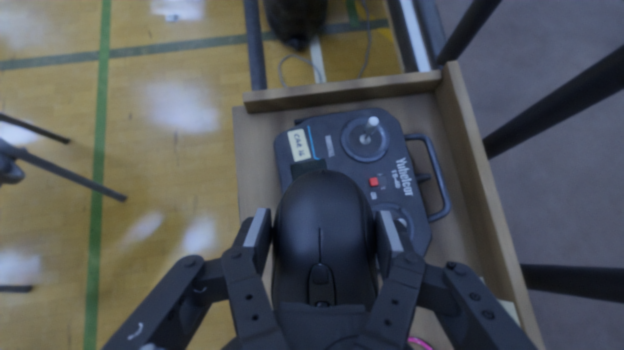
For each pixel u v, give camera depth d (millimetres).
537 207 515
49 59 1494
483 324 97
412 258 124
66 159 1361
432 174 361
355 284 149
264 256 154
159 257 1254
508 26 612
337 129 327
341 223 152
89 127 1403
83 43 1522
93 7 1580
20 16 1560
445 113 369
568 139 549
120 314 1196
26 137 1387
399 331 89
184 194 1325
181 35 1540
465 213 349
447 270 120
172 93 1453
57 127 1401
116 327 1183
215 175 1349
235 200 1321
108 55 1504
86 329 1180
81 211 1301
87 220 1291
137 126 1407
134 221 1292
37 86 1456
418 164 364
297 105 376
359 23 1569
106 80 1467
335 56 1516
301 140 323
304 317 101
